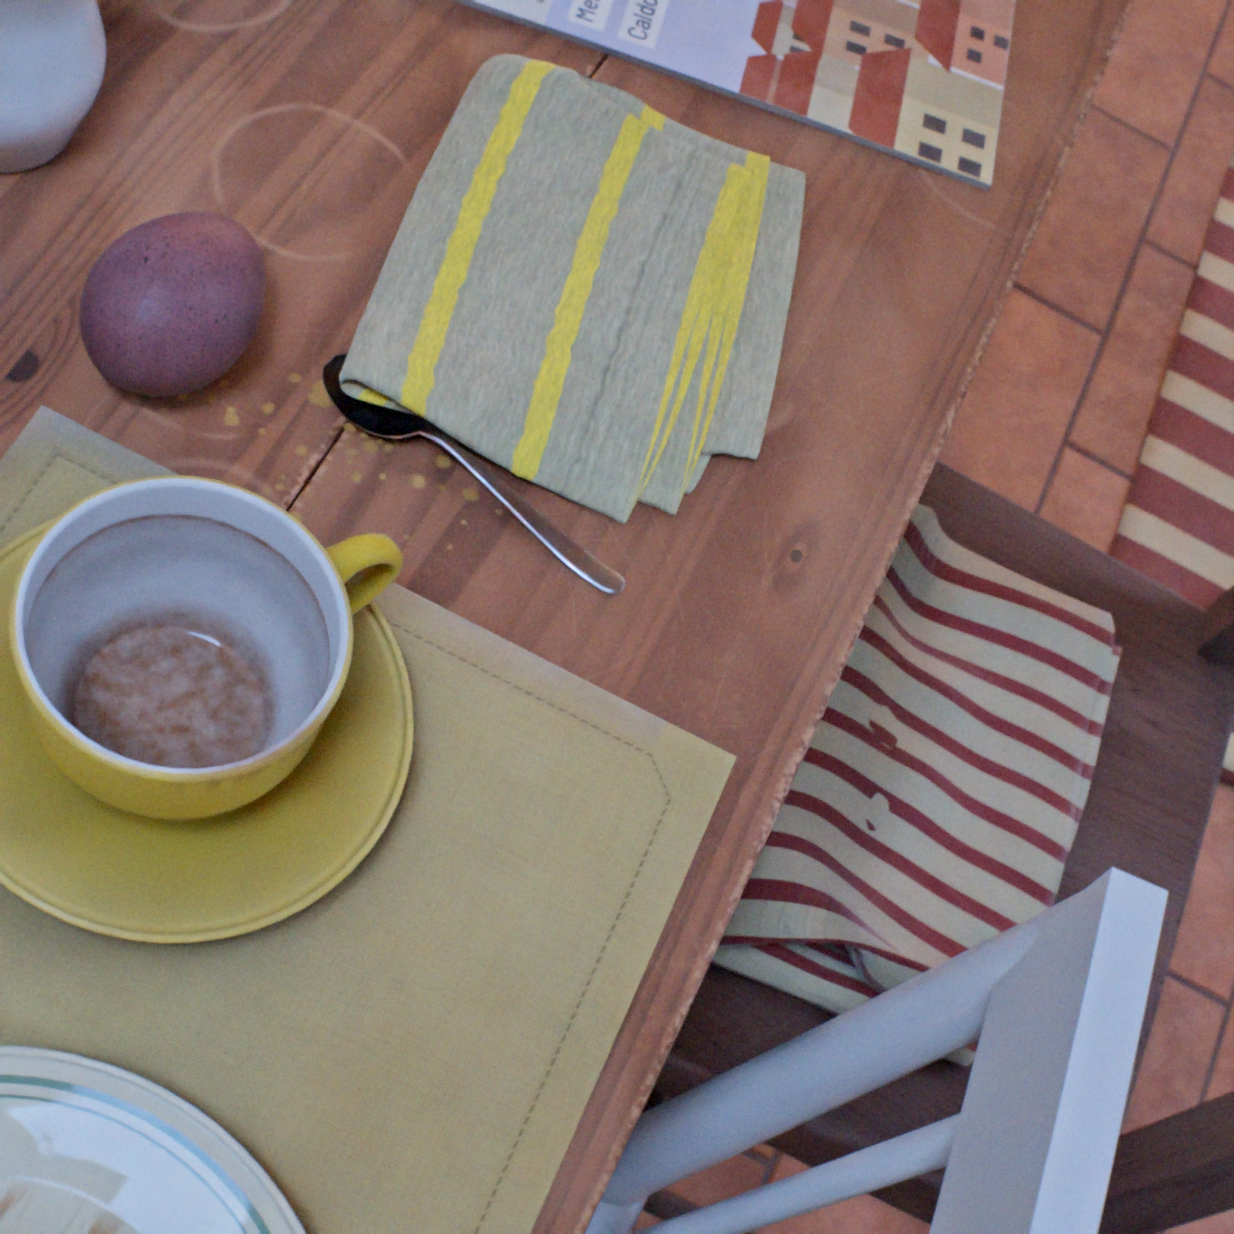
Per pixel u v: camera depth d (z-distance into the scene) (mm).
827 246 813
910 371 790
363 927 615
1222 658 1136
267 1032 591
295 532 591
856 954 951
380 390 694
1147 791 1081
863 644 1031
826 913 941
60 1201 542
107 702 611
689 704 689
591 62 832
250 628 626
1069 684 1089
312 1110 583
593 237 764
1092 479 1792
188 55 779
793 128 842
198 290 653
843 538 741
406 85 799
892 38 882
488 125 778
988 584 1103
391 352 703
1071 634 1099
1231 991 1566
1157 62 2118
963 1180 554
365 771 622
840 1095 705
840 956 973
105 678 614
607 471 717
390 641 644
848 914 952
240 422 700
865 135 846
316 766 624
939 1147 602
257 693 625
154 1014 585
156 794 553
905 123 856
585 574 702
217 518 601
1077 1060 515
